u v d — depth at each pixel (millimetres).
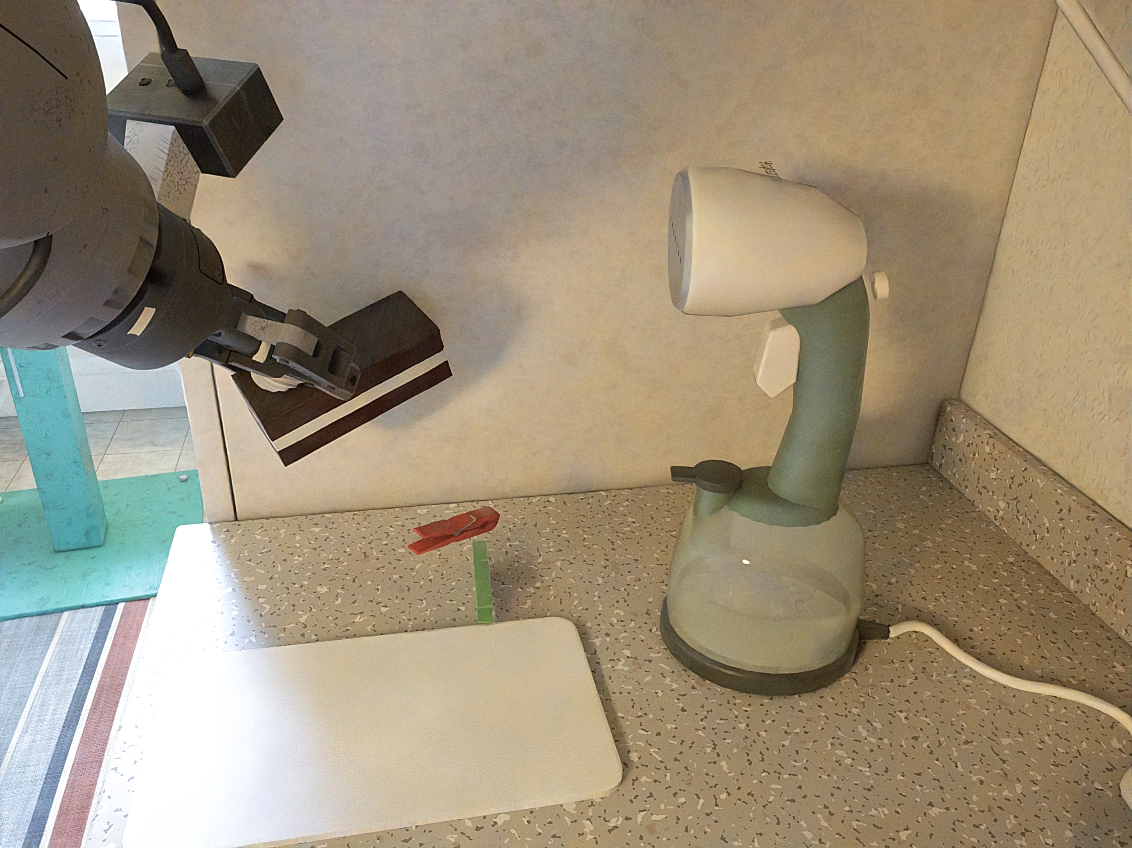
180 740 481
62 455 1995
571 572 628
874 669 553
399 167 583
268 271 596
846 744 500
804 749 495
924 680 546
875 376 733
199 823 437
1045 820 460
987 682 546
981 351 730
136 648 1838
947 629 588
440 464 688
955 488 746
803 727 509
